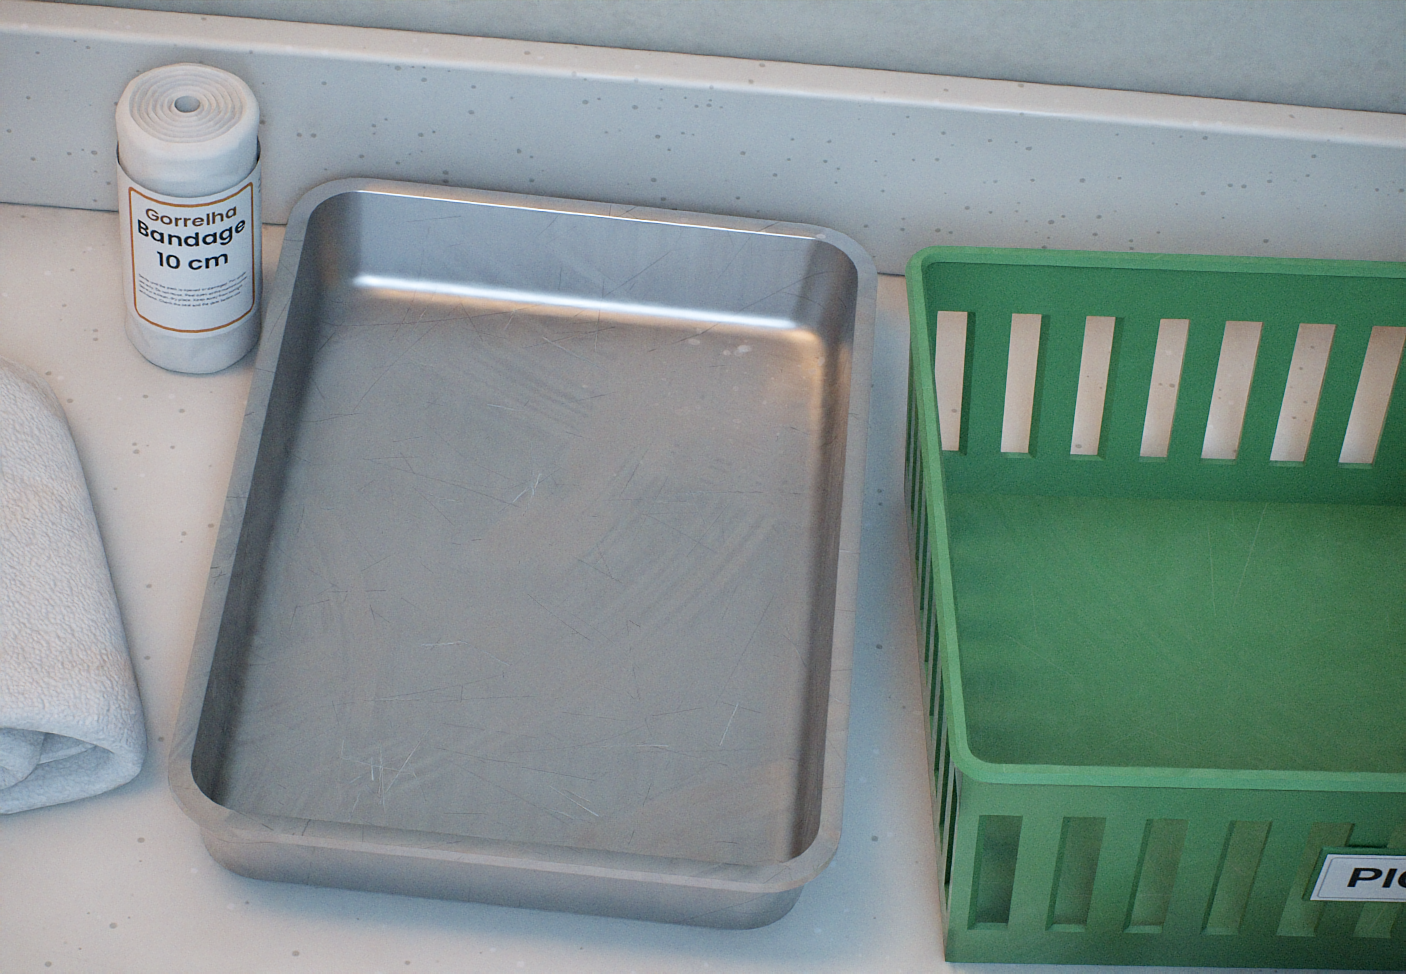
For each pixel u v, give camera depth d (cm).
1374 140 122.1
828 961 108.2
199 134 115.0
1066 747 113.7
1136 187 123.9
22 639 108.3
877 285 121.4
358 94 122.2
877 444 122.1
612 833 110.5
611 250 123.5
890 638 116.6
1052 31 121.8
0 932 106.6
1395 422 118.9
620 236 123.1
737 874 105.0
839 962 108.2
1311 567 119.4
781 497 120.0
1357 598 118.7
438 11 122.2
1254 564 119.3
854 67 123.3
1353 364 117.2
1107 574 118.5
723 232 122.7
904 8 121.3
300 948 107.0
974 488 120.3
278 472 117.9
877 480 121.0
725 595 117.0
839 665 110.4
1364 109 123.8
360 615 115.3
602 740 112.8
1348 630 117.7
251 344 122.3
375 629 115.0
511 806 110.8
